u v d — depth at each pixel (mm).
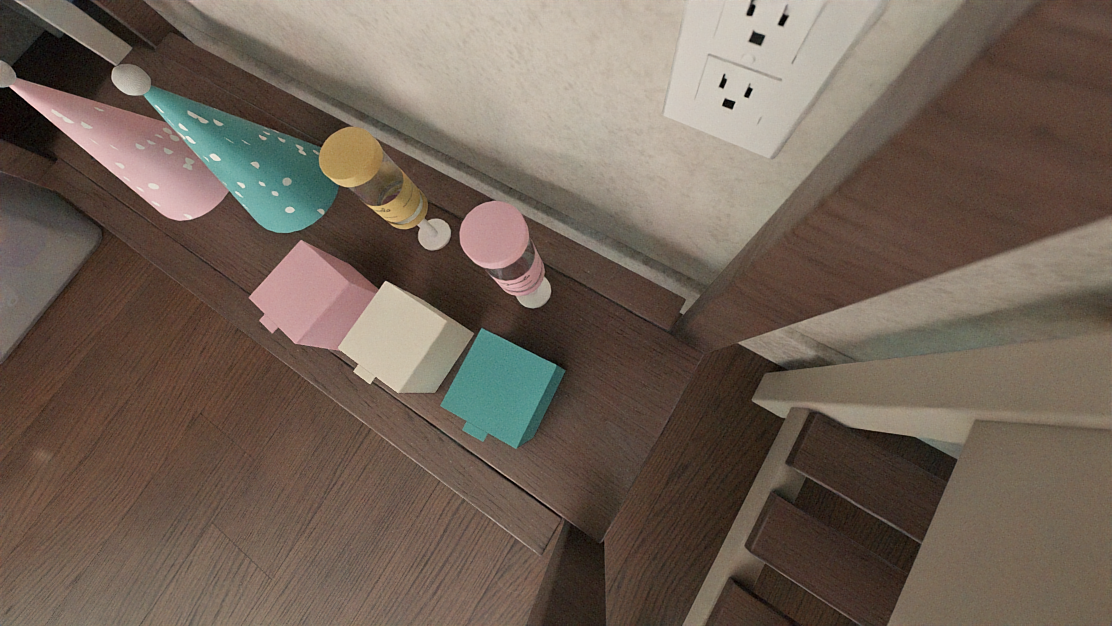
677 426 509
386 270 394
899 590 318
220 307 410
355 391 368
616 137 284
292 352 386
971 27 74
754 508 365
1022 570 151
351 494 543
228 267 420
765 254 157
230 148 341
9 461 627
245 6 447
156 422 609
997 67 63
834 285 147
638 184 326
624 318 351
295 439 573
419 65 348
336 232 413
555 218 482
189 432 597
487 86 318
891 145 86
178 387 618
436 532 517
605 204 395
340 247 408
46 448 623
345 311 340
